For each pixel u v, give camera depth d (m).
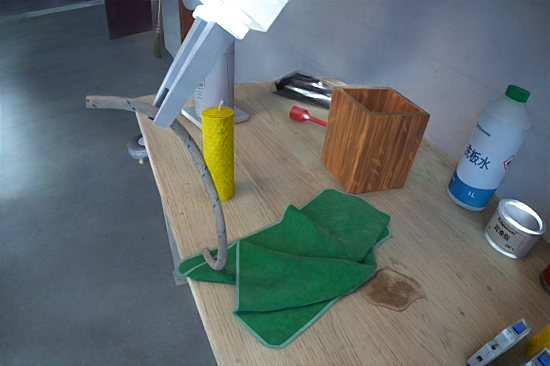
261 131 0.739
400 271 0.474
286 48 1.299
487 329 0.408
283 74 1.394
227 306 0.426
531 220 0.487
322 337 0.400
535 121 0.513
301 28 1.150
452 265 0.485
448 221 0.556
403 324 0.414
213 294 0.438
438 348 0.390
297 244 0.499
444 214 0.568
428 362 0.377
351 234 0.497
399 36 0.753
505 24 0.498
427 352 0.387
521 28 0.475
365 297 0.442
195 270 0.449
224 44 0.256
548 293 0.449
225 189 0.551
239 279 0.438
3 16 7.278
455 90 0.662
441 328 0.410
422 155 0.708
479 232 0.541
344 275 0.435
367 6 0.810
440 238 0.525
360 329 0.408
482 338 0.399
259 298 0.416
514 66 0.514
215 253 0.483
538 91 0.489
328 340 0.398
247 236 0.508
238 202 0.565
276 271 0.454
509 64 0.521
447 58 0.649
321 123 0.745
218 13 0.232
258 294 0.421
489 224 0.527
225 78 0.680
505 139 0.462
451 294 0.447
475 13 0.543
